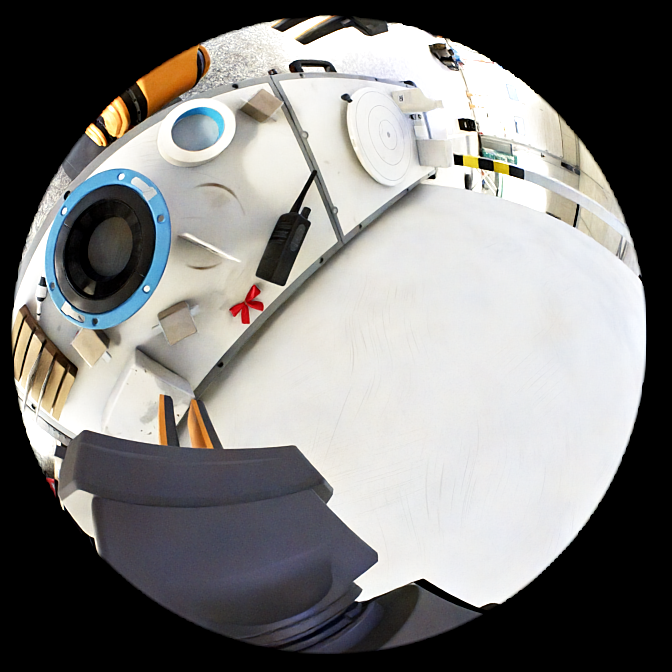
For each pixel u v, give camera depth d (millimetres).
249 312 363
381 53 548
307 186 310
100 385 182
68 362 124
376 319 365
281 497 57
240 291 334
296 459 79
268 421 317
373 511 195
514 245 351
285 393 339
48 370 83
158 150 132
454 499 169
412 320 339
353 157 365
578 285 222
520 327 254
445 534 144
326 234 417
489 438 195
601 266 190
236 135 197
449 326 308
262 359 400
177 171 172
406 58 666
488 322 284
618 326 117
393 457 231
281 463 73
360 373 317
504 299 293
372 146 343
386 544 161
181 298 261
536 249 320
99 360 177
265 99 164
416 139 477
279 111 210
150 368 224
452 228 453
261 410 334
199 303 287
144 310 221
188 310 252
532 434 166
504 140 2674
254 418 328
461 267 369
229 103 151
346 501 213
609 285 159
